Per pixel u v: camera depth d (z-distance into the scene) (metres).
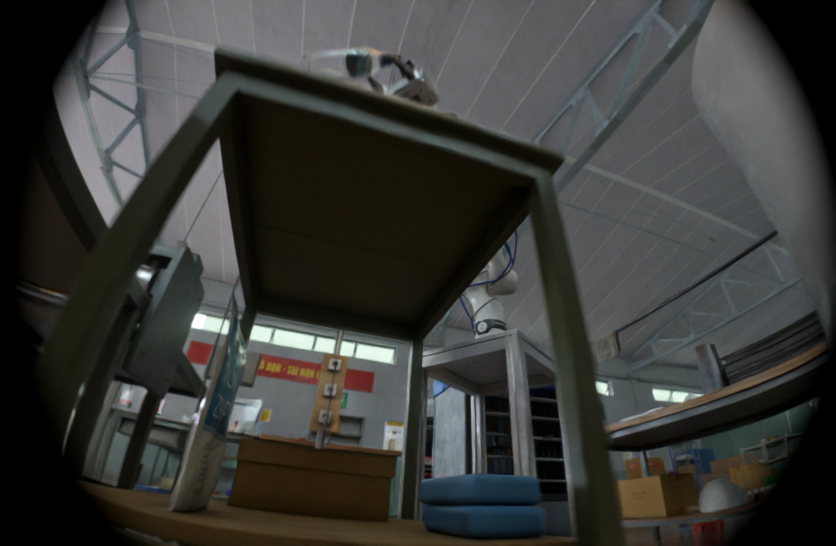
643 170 6.607
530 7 4.175
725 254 8.401
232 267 8.227
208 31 4.845
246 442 0.632
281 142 0.605
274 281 0.981
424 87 0.848
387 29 4.691
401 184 0.673
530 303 9.388
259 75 0.504
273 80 0.507
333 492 0.638
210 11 4.538
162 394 1.089
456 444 1.474
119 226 0.316
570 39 4.491
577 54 4.675
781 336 1.705
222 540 0.247
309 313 1.071
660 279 8.927
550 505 1.360
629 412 10.336
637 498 2.565
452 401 1.621
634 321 2.589
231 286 8.562
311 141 0.602
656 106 5.232
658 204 7.355
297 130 0.585
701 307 9.804
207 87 5.517
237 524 0.292
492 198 0.693
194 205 7.045
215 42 5.025
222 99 0.453
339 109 0.517
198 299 1.283
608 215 7.527
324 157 0.629
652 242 8.073
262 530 0.276
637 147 6.091
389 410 8.216
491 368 1.272
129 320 0.861
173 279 1.029
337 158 0.630
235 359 0.432
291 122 0.572
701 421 2.455
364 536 0.326
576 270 8.616
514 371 0.977
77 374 0.251
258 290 1.026
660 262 8.520
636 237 7.962
